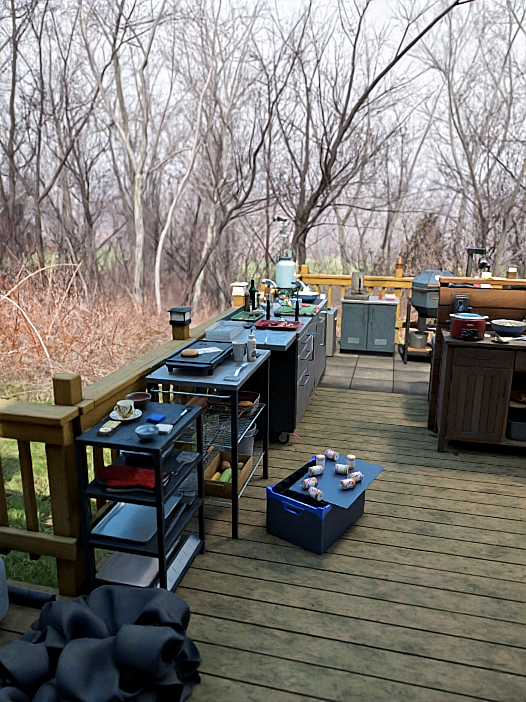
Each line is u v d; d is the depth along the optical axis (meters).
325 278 7.390
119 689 1.749
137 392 2.639
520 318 4.041
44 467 4.493
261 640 2.222
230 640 2.220
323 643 2.209
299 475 3.123
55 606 2.035
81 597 2.133
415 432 4.366
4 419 2.246
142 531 2.415
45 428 2.225
